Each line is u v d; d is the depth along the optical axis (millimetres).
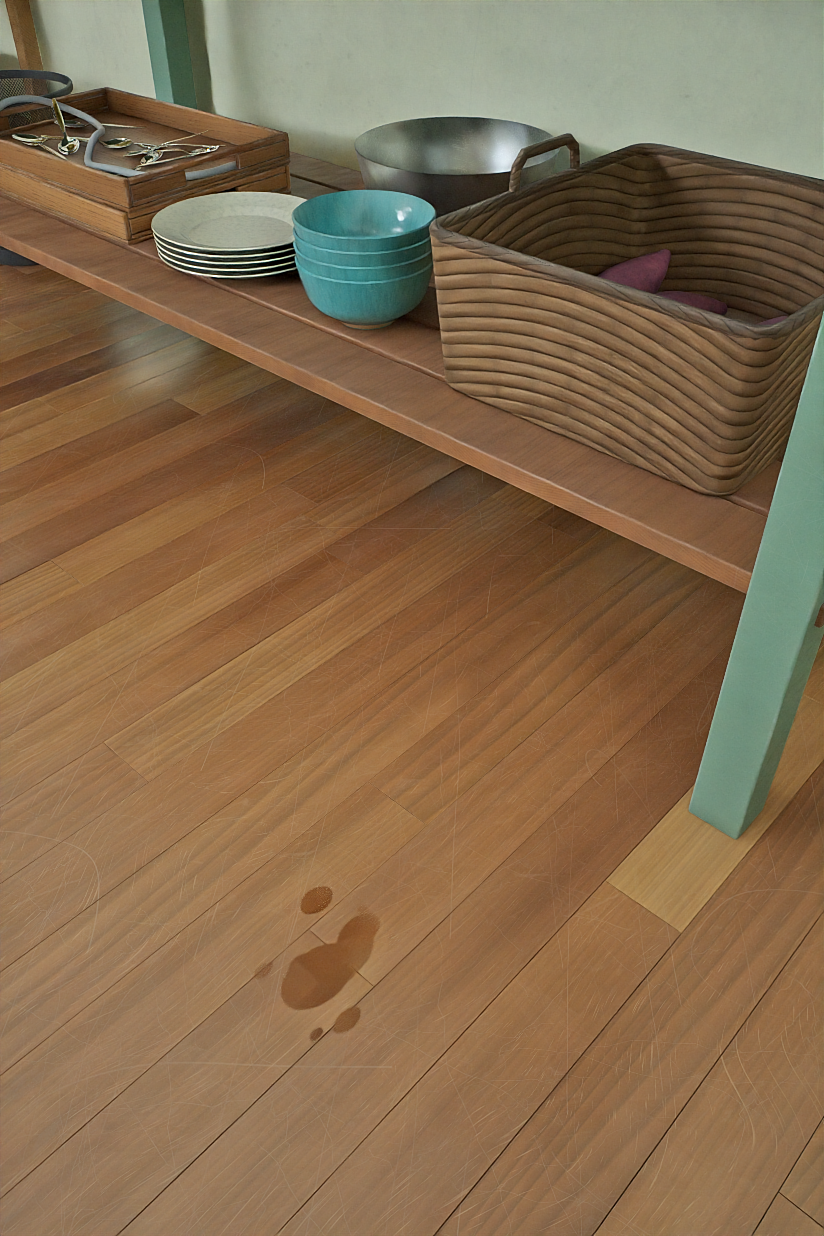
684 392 789
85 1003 772
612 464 874
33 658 1073
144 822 905
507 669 1056
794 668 753
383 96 1483
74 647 1086
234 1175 677
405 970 792
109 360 1617
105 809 916
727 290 1087
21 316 1750
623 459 873
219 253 1161
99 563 1201
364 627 1109
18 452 1399
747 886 850
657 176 1088
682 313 750
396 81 1453
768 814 908
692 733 985
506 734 985
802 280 1028
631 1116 705
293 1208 661
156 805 919
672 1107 710
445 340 946
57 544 1231
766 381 752
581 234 1059
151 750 971
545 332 854
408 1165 681
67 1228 652
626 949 805
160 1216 658
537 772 948
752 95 1124
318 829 898
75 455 1392
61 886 853
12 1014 765
